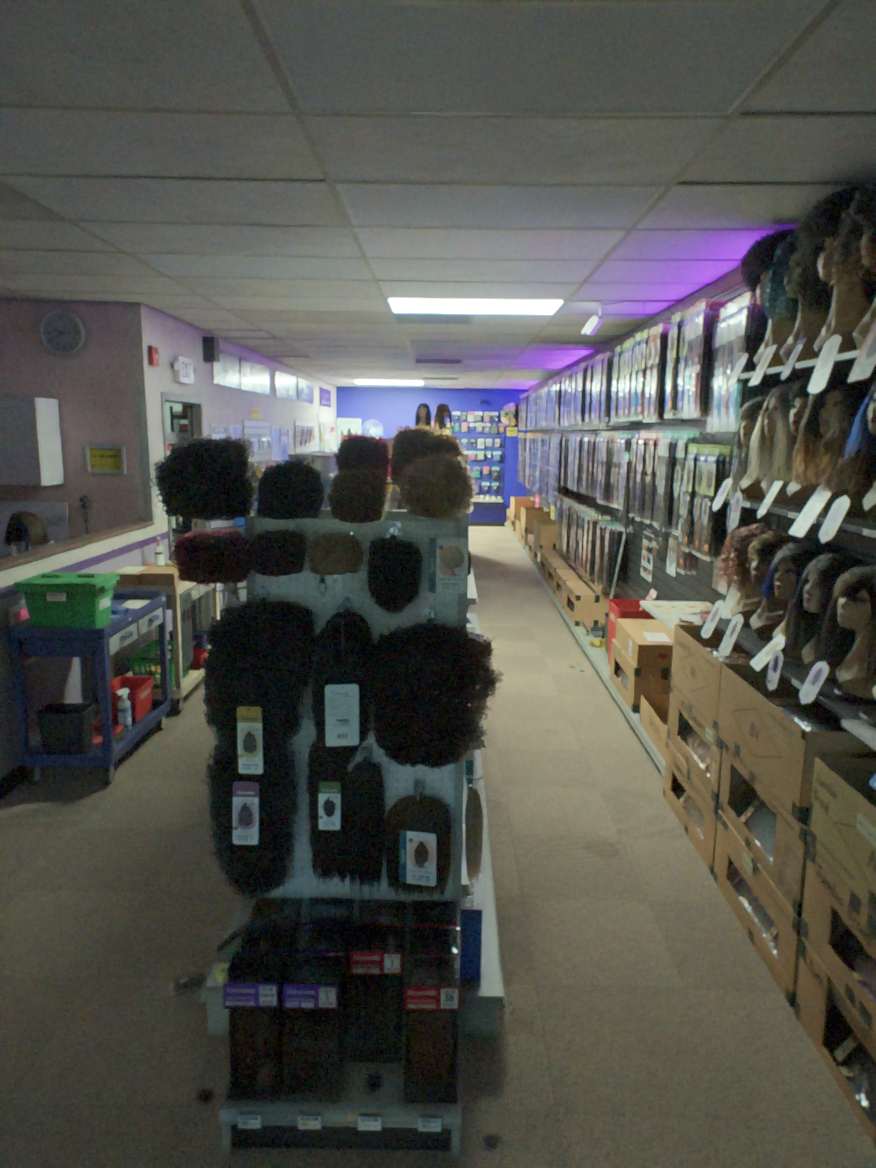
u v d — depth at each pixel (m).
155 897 3.150
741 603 3.692
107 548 5.135
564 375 9.252
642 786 4.192
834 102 2.172
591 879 3.312
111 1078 2.291
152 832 3.651
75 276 4.744
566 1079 2.301
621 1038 2.457
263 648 2.001
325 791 2.212
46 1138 2.107
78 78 2.072
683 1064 2.365
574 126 2.317
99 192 3.049
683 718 4.024
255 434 8.672
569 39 1.819
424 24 1.761
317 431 13.262
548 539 10.049
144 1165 2.031
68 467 5.851
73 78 2.074
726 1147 2.103
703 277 4.478
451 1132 2.059
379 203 3.103
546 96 2.117
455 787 2.269
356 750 2.115
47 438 5.623
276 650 2.025
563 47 1.856
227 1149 2.057
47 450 5.625
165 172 2.800
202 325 6.819
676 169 2.677
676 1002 2.615
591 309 5.625
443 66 1.955
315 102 2.177
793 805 2.582
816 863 2.436
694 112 2.214
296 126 2.354
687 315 4.605
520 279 4.567
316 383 13.098
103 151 2.603
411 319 6.219
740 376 3.476
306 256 4.053
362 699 2.086
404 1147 2.068
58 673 4.522
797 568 3.088
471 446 15.530
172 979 2.689
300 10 1.715
